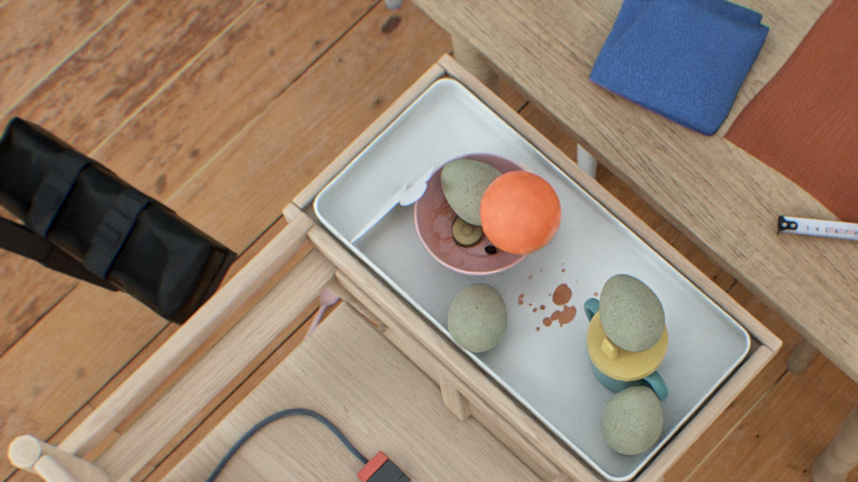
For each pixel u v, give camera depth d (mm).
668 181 1650
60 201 1957
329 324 1798
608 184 2455
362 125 2475
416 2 1718
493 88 2112
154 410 1594
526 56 1685
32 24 2513
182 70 2496
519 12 1698
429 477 1753
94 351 2374
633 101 1669
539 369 1591
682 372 1592
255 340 1614
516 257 1592
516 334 1600
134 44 2506
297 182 2449
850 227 1631
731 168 1655
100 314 2389
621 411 1513
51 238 1968
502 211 1503
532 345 1598
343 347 1791
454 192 1563
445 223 1616
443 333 1595
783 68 1684
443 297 1610
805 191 1649
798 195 1648
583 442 1572
